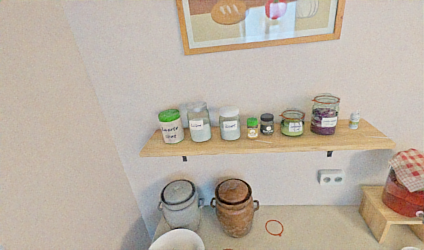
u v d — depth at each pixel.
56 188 0.774
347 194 1.138
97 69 0.951
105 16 0.844
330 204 1.183
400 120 0.920
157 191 1.273
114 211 1.105
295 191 1.164
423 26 0.752
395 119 0.920
